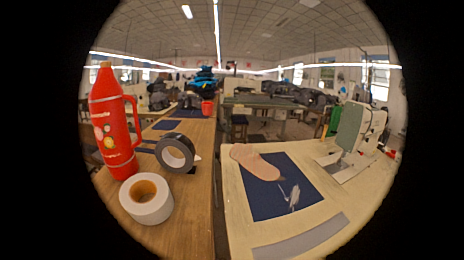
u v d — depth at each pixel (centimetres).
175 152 44.1
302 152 51.2
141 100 103.6
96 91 14.2
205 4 318.7
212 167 39.2
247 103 158.4
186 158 32.1
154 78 1295.2
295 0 254.0
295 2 265.2
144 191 21.1
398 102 205.0
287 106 166.8
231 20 470.4
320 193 26.7
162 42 687.9
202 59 1375.1
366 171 30.0
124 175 21.5
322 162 41.9
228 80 178.9
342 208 18.9
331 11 240.0
